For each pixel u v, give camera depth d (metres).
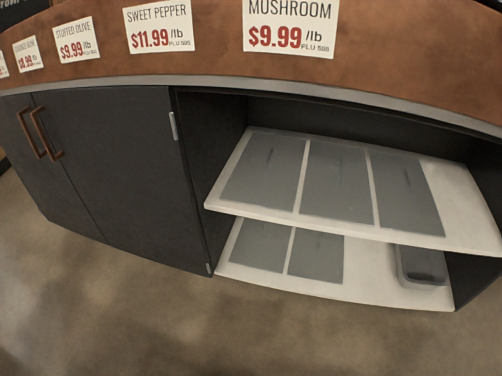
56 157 0.521
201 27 0.282
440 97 0.258
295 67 0.291
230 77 0.327
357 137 0.792
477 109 0.247
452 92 0.248
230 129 0.696
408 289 0.687
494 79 0.214
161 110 0.392
